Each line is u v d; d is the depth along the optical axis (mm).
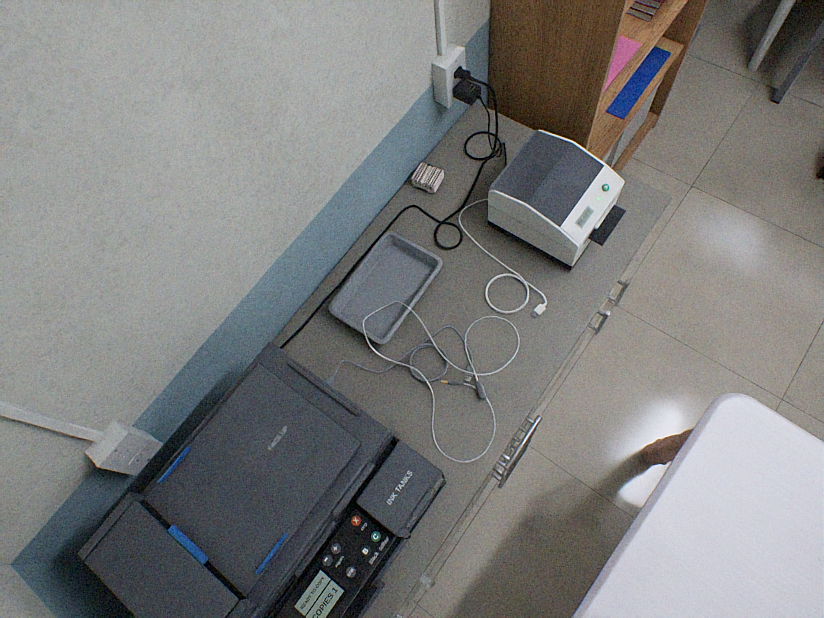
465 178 1409
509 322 1245
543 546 1789
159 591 855
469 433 1164
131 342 924
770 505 1078
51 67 601
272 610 935
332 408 982
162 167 789
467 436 1162
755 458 1113
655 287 2083
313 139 1034
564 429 1921
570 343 1215
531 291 1271
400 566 1081
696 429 1157
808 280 2029
